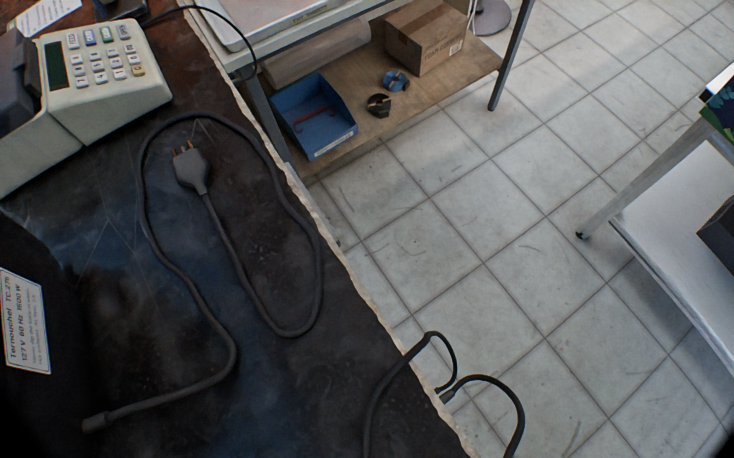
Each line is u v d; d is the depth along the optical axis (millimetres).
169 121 420
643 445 1034
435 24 1332
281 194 371
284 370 301
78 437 230
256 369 302
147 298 331
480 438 1079
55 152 384
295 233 358
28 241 268
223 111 431
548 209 1427
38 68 372
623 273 1299
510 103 1674
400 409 286
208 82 454
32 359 211
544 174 1499
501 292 1286
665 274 1061
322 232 359
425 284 1307
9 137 336
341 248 1376
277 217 366
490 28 1873
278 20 677
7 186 371
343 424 282
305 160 1253
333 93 1282
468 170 1517
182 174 369
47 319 246
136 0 520
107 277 340
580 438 1061
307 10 693
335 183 1505
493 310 1259
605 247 1348
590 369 1156
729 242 1011
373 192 1481
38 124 349
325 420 283
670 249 1096
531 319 1240
